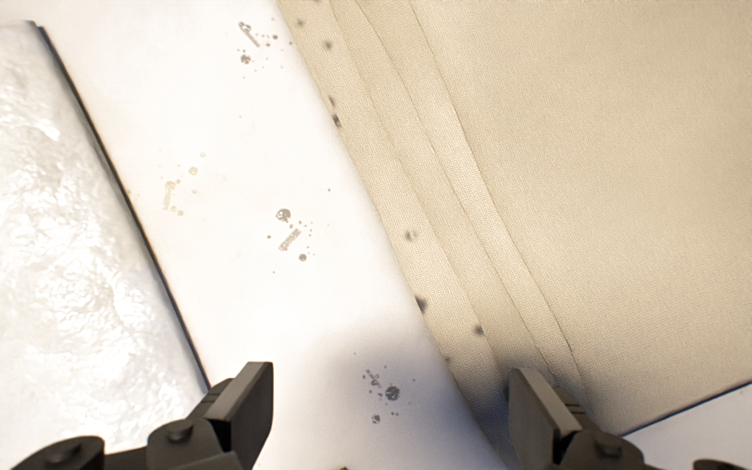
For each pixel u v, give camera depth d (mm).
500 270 236
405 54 241
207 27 249
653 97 247
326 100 243
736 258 242
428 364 243
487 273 237
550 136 242
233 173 245
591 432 103
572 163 241
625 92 246
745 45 251
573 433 106
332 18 245
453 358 236
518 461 235
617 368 236
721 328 241
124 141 244
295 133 248
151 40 247
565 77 244
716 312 240
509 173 239
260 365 139
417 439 241
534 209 238
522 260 237
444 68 240
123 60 246
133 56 246
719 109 249
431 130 239
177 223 242
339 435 239
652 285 238
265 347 240
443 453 241
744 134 248
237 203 244
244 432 119
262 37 250
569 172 241
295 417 239
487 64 241
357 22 242
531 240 237
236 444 113
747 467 247
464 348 237
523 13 244
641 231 240
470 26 242
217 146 246
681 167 245
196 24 249
